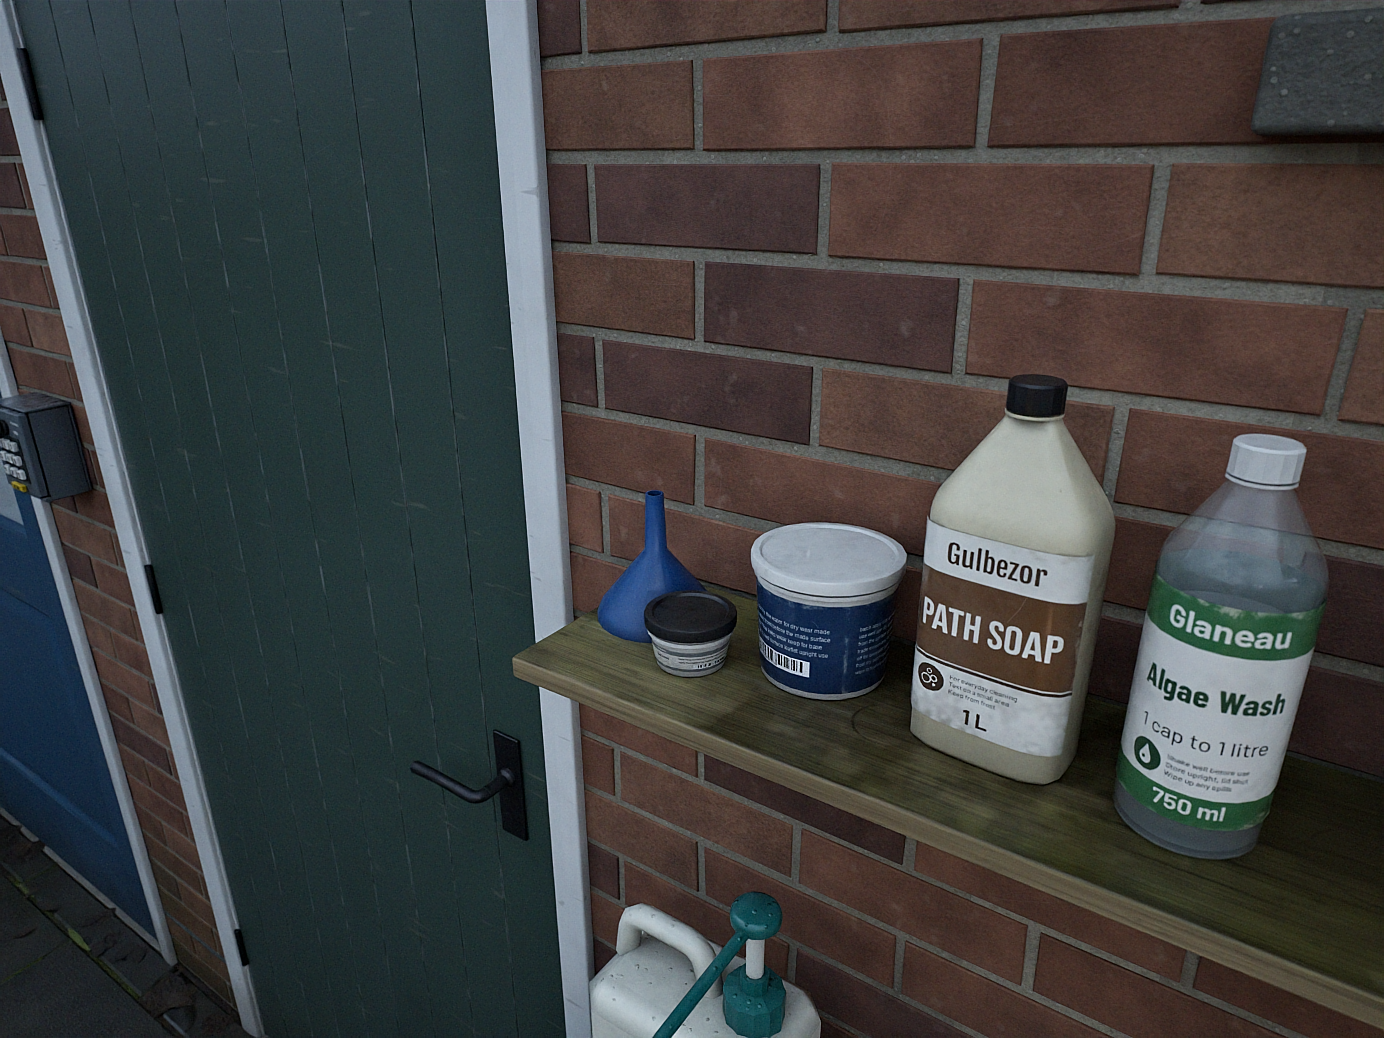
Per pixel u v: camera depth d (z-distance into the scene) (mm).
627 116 766
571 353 882
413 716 1246
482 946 1331
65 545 1771
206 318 1235
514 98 809
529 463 943
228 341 1221
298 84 987
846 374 725
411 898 1410
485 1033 1408
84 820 2260
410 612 1174
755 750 632
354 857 1478
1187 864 528
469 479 1027
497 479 1000
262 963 1859
